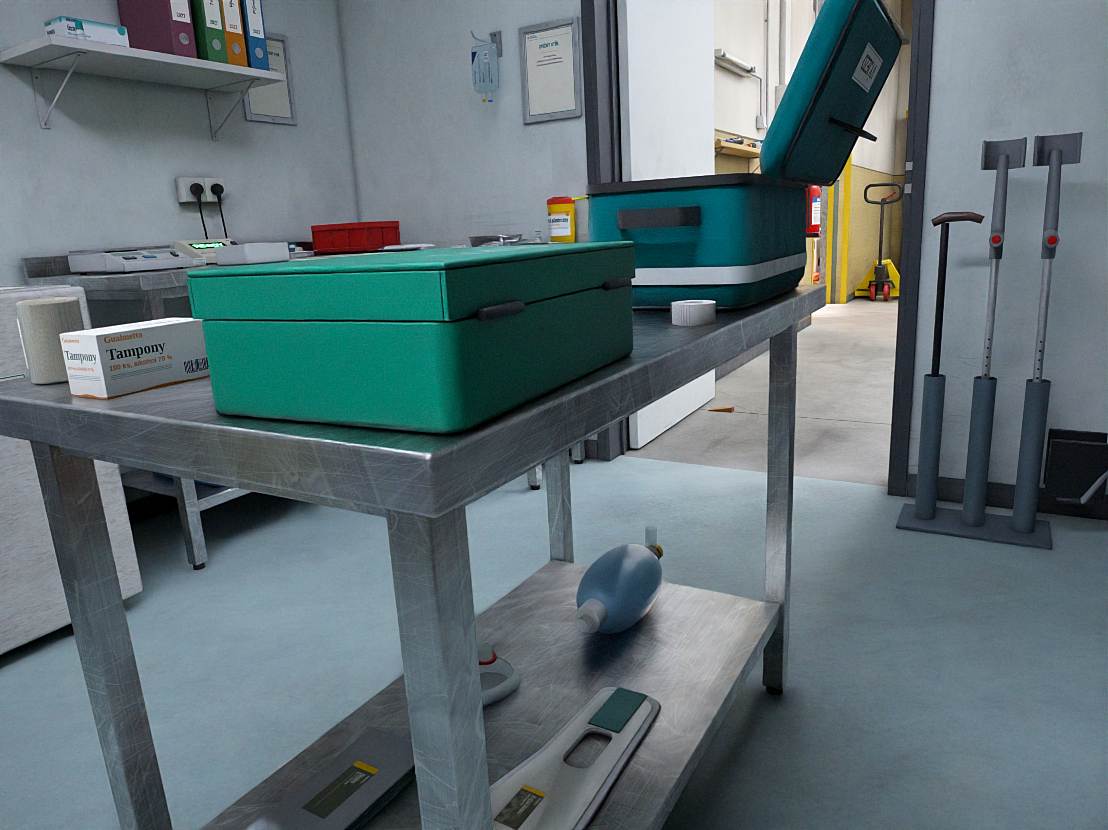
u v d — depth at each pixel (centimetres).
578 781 99.2
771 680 149.2
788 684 153.4
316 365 49.6
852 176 770.3
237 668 169.4
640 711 113.0
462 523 52.8
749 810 121.0
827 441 316.0
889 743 134.4
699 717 112.6
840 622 175.6
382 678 163.0
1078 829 112.9
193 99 268.6
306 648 176.5
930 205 227.5
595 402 60.0
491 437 48.0
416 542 50.8
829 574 199.4
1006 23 207.4
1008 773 125.3
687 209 95.9
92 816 126.2
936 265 230.5
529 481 275.4
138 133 252.6
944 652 161.2
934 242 229.3
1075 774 124.0
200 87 268.2
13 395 68.0
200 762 138.8
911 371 240.1
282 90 300.3
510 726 112.9
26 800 130.5
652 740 108.2
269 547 236.2
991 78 212.2
